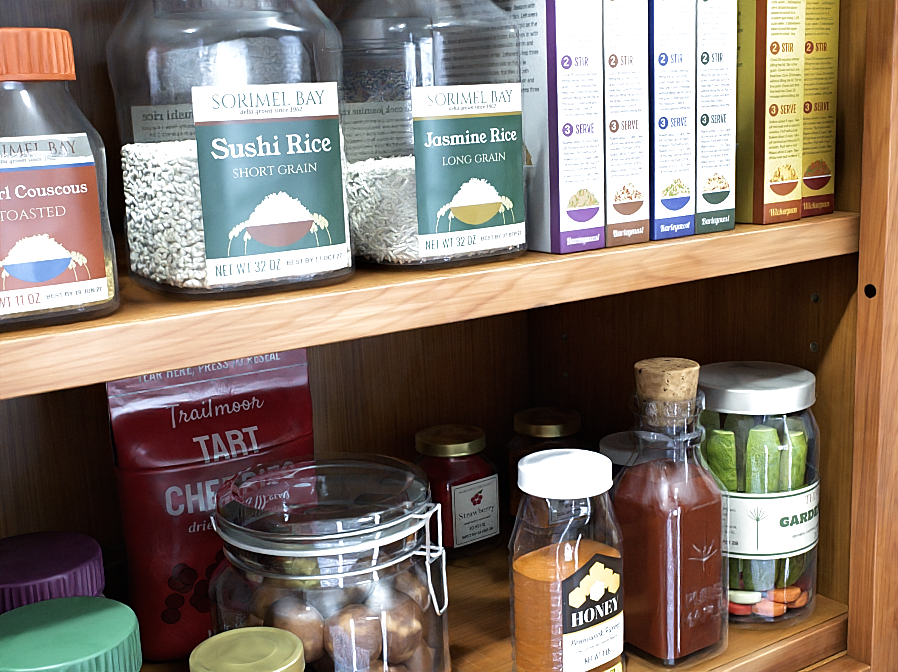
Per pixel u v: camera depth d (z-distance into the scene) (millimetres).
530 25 579
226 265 488
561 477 616
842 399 741
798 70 663
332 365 902
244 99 481
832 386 746
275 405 742
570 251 588
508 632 744
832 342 741
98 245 458
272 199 494
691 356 846
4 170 431
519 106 563
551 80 571
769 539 714
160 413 709
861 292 695
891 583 728
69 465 799
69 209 447
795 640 719
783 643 716
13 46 431
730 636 727
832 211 707
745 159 671
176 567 708
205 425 716
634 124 601
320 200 507
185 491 703
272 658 538
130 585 717
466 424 983
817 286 744
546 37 570
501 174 559
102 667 486
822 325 746
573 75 572
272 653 542
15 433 775
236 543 597
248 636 561
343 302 506
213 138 477
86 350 446
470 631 748
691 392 670
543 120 581
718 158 638
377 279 534
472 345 975
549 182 584
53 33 445
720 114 634
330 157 507
